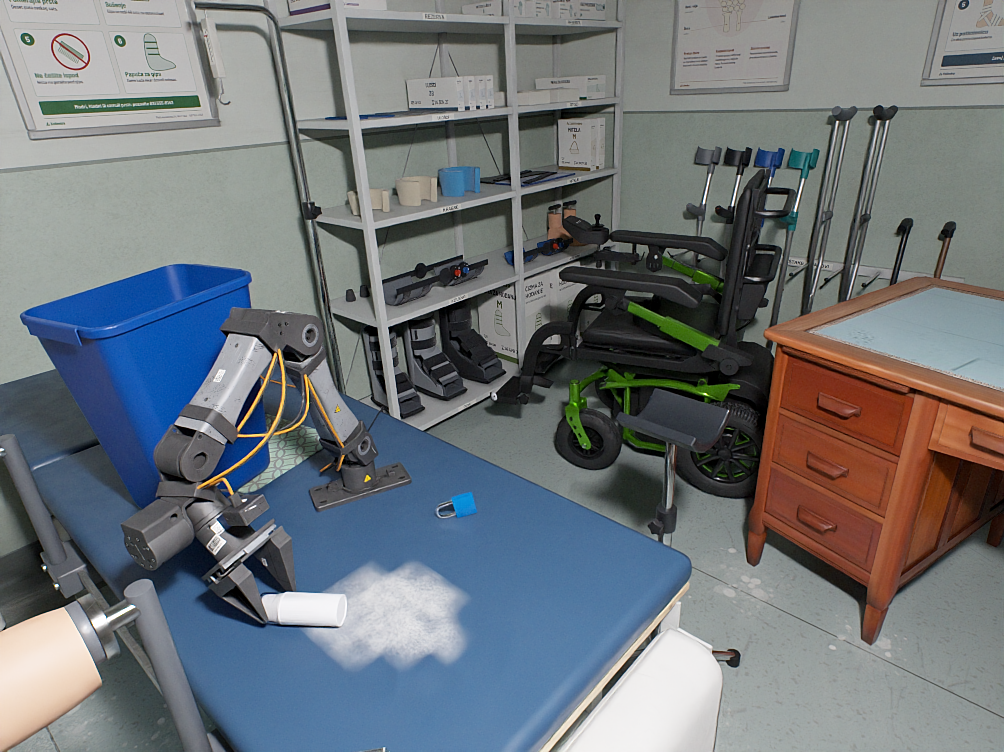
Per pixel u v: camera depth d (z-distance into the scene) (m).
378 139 2.651
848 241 2.709
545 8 2.690
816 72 2.578
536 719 0.792
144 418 1.045
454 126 2.930
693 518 2.195
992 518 1.853
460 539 1.105
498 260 3.134
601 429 2.370
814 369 1.598
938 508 1.591
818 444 1.643
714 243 2.490
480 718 0.794
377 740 0.774
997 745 1.437
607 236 2.645
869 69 2.458
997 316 1.683
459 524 1.142
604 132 3.188
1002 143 2.272
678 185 3.136
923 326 1.644
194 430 0.921
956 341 1.548
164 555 0.839
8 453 1.099
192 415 0.881
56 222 1.912
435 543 1.098
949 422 1.357
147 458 1.089
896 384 1.409
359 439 1.164
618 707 0.905
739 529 2.132
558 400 3.045
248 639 0.926
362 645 0.906
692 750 0.958
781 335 1.629
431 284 2.615
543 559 1.049
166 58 2.010
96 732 1.566
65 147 1.883
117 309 1.173
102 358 0.980
